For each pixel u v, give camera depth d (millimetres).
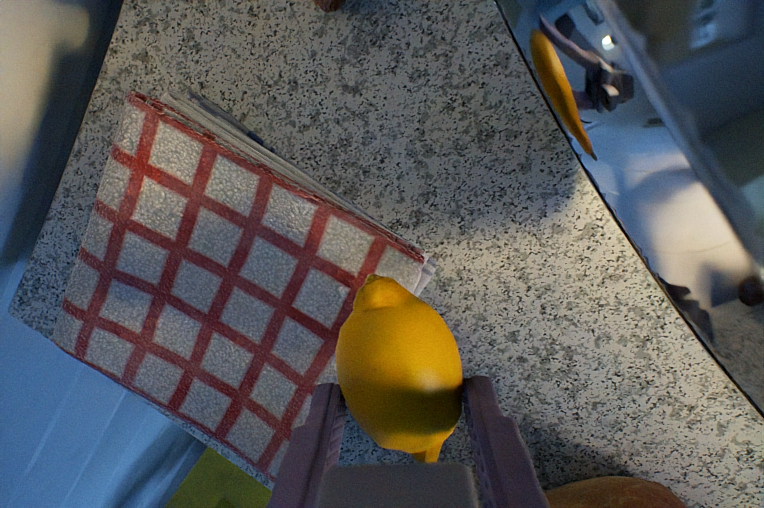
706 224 246
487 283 310
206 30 310
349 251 278
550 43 257
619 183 270
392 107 296
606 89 261
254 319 304
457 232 306
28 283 386
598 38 252
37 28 311
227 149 277
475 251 307
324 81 301
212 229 295
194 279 306
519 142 286
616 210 272
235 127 308
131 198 298
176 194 292
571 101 269
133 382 331
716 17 92
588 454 323
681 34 91
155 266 309
